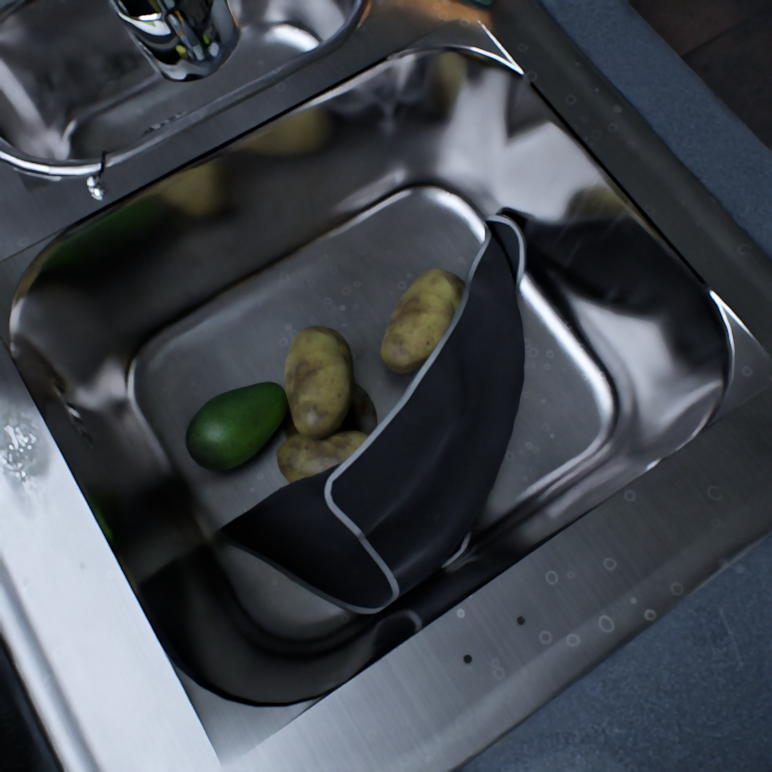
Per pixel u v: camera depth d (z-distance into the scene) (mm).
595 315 527
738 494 369
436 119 526
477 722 335
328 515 492
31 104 514
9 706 341
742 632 351
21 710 340
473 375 536
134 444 512
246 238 533
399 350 511
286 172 494
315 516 495
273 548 513
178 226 475
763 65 1565
